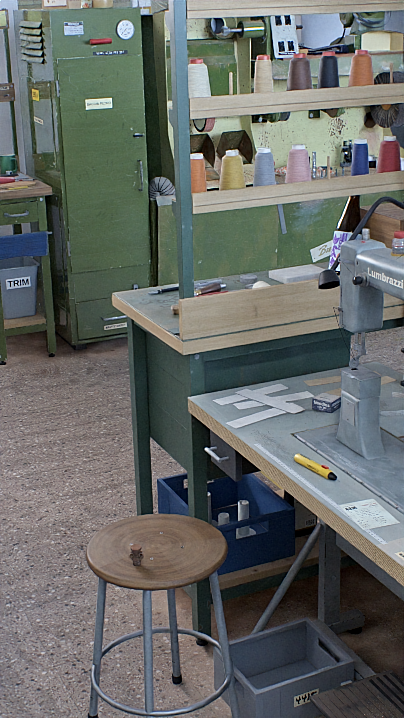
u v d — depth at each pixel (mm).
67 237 5072
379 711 2406
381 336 5439
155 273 5269
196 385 2652
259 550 2937
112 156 5034
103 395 4745
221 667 2650
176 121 2423
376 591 3143
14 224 5484
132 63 4944
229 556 2899
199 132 5375
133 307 2851
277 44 5332
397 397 2554
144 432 3091
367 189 2683
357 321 2161
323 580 2840
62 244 5122
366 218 2301
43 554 3406
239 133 5527
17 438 4308
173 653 2708
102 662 2846
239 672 2574
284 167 5710
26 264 5354
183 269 2531
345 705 2426
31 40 5005
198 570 2317
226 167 2568
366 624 2982
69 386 4866
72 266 5110
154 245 5222
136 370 3021
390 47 5752
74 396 4743
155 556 2381
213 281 3045
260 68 2533
